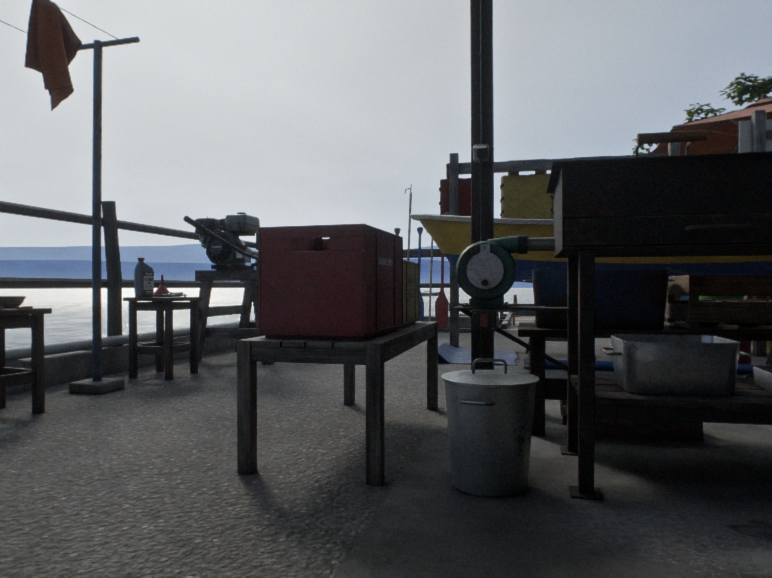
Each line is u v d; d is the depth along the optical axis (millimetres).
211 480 1443
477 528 1153
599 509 1248
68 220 3111
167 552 1045
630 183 1300
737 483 1403
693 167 1268
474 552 1048
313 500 1308
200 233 3612
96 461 1595
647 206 1291
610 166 1311
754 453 1657
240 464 1494
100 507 1258
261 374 3225
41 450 1698
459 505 1277
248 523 1178
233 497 1325
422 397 2545
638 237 1293
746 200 1242
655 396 1333
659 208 1285
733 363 1312
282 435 1889
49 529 1139
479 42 2308
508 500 1306
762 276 1734
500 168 4609
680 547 1059
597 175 1317
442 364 3641
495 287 1692
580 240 1324
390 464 1577
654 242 1285
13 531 1127
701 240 1261
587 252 1328
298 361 1459
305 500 1308
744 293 1745
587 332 1328
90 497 1318
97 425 2016
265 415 2186
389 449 1725
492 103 2299
